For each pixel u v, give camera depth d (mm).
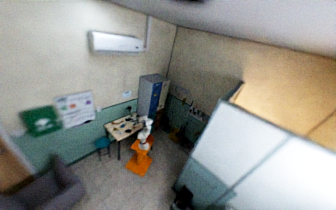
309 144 922
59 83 1596
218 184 1628
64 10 1306
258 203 1340
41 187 1646
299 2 422
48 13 1232
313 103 1757
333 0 362
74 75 1681
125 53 1950
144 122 1944
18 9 1090
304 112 1845
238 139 1268
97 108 2217
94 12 1506
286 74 1846
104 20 1627
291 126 1992
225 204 1656
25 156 1719
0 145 1459
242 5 584
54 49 1398
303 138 956
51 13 1247
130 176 2467
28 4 1117
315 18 519
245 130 1195
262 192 1274
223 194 1622
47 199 1444
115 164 2605
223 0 582
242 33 1479
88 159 2571
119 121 2715
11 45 1158
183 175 2069
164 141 3450
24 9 1114
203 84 2764
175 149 3295
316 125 1804
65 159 2245
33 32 1220
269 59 1918
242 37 1894
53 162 2092
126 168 2585
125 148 2987
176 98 3412
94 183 2231
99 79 1980
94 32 1474
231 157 1383
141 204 2120
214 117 1369
